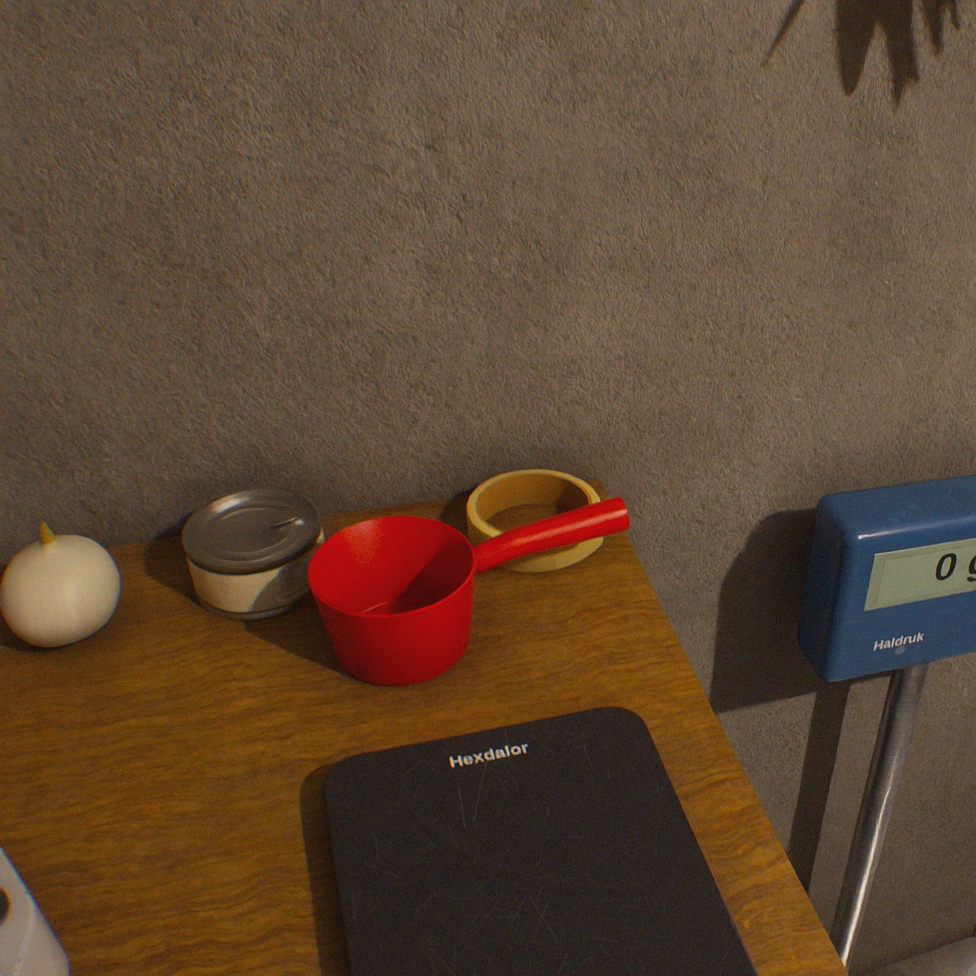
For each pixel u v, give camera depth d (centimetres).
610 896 48.4
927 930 145.6
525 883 48.2
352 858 47.6
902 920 140.7
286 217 58.5
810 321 78.9
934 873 136.5
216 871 47.5
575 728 56.4
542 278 68.0
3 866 40.1
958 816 130.3
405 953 44.2
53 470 60.4
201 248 57.2
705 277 73.0
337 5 52.8
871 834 108.6
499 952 45.1
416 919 45.7
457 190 62.2
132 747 52.4
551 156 63.4
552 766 54.1
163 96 51.4
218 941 44.6
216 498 64.0
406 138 59.0
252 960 44.3
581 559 70.5
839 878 127.3
